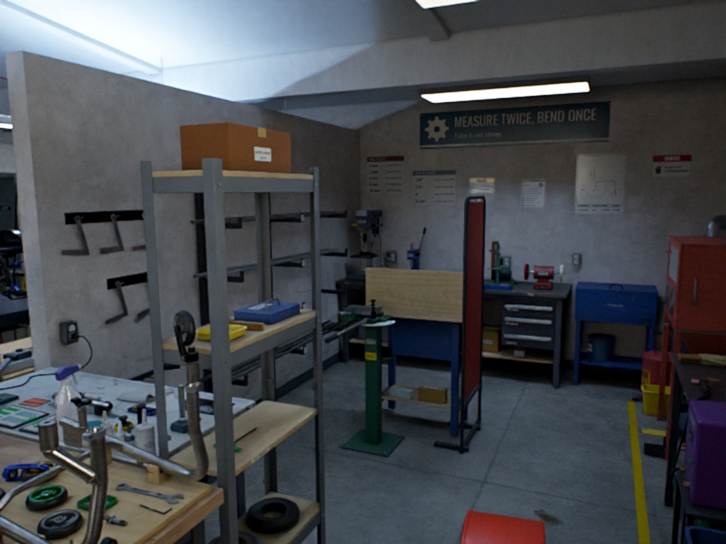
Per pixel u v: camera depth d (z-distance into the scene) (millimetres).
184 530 1469
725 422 2045
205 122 3785
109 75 3048
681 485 2247
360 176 6151
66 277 2867
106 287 3101
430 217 5898
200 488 1582
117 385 2498
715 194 4857
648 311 4773
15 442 1927
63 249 2843
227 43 4038
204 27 3764
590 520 3000
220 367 1587
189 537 1562
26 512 1467
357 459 3713
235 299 4193
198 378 1548
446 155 5744
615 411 4484
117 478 1641
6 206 8744
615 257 5241
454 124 5664
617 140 5104
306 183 1976
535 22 3473
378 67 3911
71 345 2914
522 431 4125
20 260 8782
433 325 4030
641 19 3247
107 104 3046
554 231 5425
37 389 2454
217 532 2921
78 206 2911
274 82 4250
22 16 3597
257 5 3396
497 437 4028
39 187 2706
